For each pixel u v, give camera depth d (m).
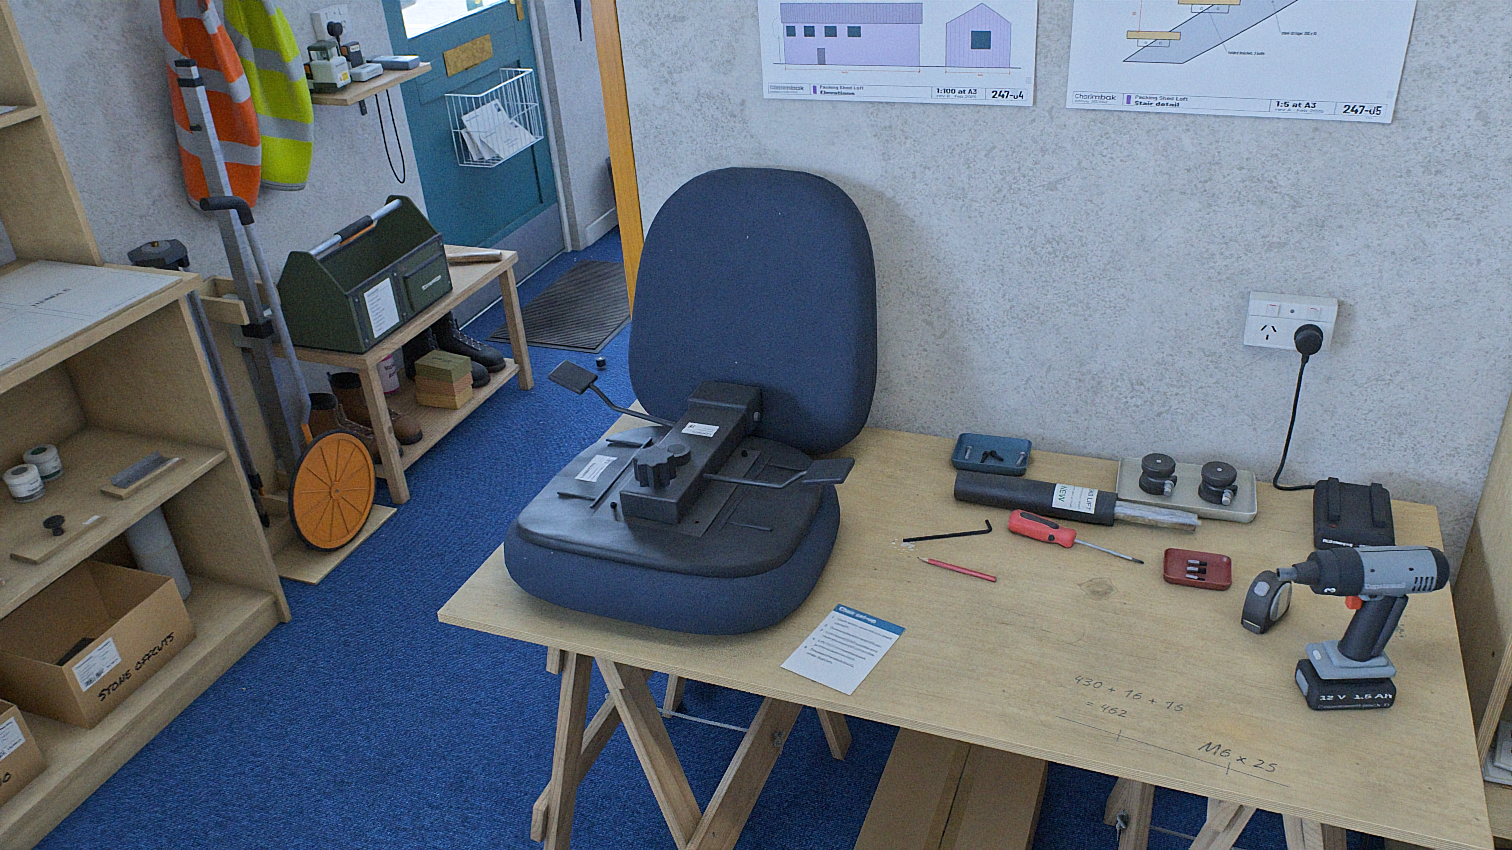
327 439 2.976
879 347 2.020
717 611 1.525
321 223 3.405
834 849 2.163
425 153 3.880
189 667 2.586
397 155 3.675
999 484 1.797
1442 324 1.665
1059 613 1.599
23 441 2.594
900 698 1.480
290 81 2.988
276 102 3.047
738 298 1.889
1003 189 1.803
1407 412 1.744
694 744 2.411
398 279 3.124
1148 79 1.645
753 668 1.545
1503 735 1.774
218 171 2.796
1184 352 1.824
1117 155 1.716
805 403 1.869
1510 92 1.498
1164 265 1.769
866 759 2.346
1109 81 1.665
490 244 4.294
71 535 2.321
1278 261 1.706
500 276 3.600
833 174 1.894
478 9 4.083
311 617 2.852
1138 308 1.817
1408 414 1.745
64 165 2.358
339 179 3.450
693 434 1.771
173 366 2.524
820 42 1.792
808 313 1.842
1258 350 1.780
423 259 3.217
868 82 1.794
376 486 3.348
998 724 1.431
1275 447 1.846
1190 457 1.907
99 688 2.442
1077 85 1.684
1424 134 1.557
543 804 1.895
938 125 1.792
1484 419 1.708
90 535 2.338
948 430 2.050
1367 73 1.543
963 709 1.456
